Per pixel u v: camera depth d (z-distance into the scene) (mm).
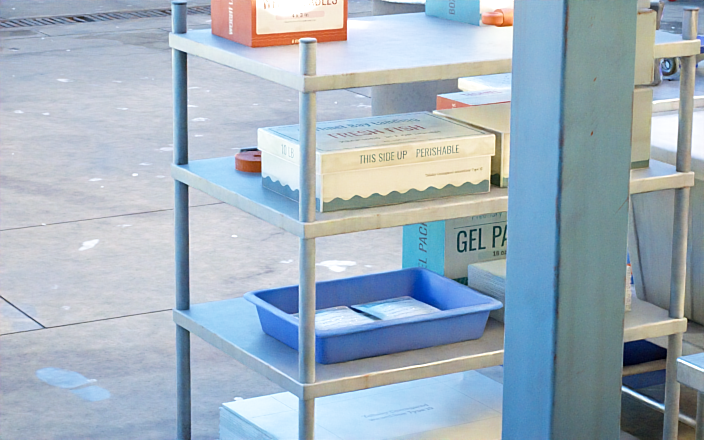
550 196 3101
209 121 8985
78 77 10021
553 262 3113
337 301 4372
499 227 4572
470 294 4299
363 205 3987
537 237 3143
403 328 4123
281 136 4059
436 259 4543
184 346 4446
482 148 4087
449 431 4330
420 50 4097
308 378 3949
